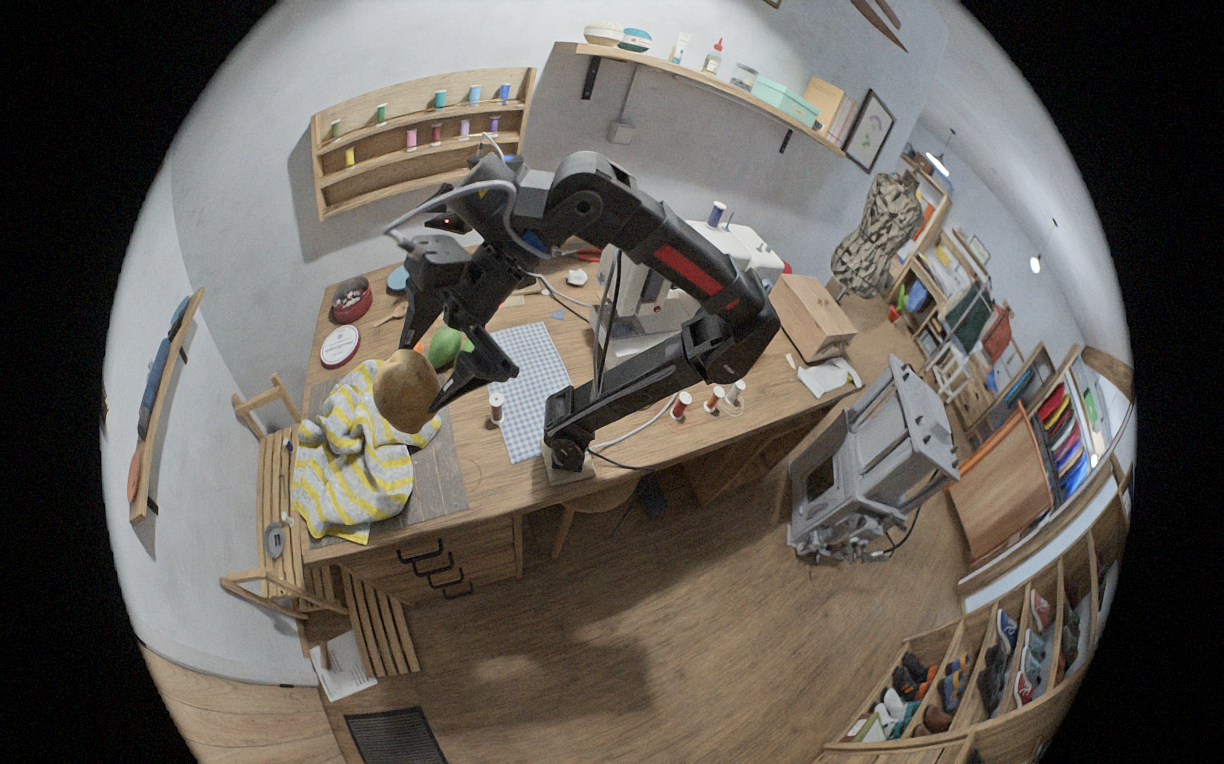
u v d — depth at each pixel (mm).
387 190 609
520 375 740
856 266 1160
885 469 1053
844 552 1429
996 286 2153
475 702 947
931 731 599
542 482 641
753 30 528
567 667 1108
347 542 477
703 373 479
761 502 1649
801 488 1620
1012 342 2101
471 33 389
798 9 416
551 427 475
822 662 1281
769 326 374
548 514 1384
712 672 1199
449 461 610
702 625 1296
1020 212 1052
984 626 799
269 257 509
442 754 786
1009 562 1146
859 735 915
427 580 841
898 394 1100
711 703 1127
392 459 566
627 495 1007
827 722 1109
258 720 257
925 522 1932
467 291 297
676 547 1442
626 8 446
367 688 818
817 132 793
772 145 970
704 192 1102
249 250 433
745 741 1045
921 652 1219
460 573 842
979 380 2623
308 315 751
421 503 558
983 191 1721
